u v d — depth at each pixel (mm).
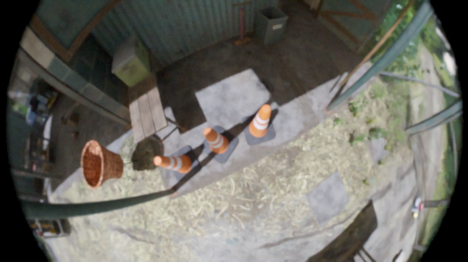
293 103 1369
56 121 1587
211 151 1249
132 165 1260
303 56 1551
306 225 1016
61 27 208
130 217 1081
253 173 1203
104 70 883
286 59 1539
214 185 1187
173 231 1053
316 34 1695
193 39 1447
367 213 940
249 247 990
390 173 1031
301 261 881
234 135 1304
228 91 1438
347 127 1268
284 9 1912
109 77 954
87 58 639
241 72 1501
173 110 1410
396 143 1133
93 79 710
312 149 1228
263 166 1216
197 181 1197
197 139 1309
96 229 972
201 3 1054
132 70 882
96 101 829
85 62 617
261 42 1636
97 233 951
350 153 1183
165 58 1472
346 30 1432
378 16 788
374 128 1235
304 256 899
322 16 1630
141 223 1067
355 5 986
